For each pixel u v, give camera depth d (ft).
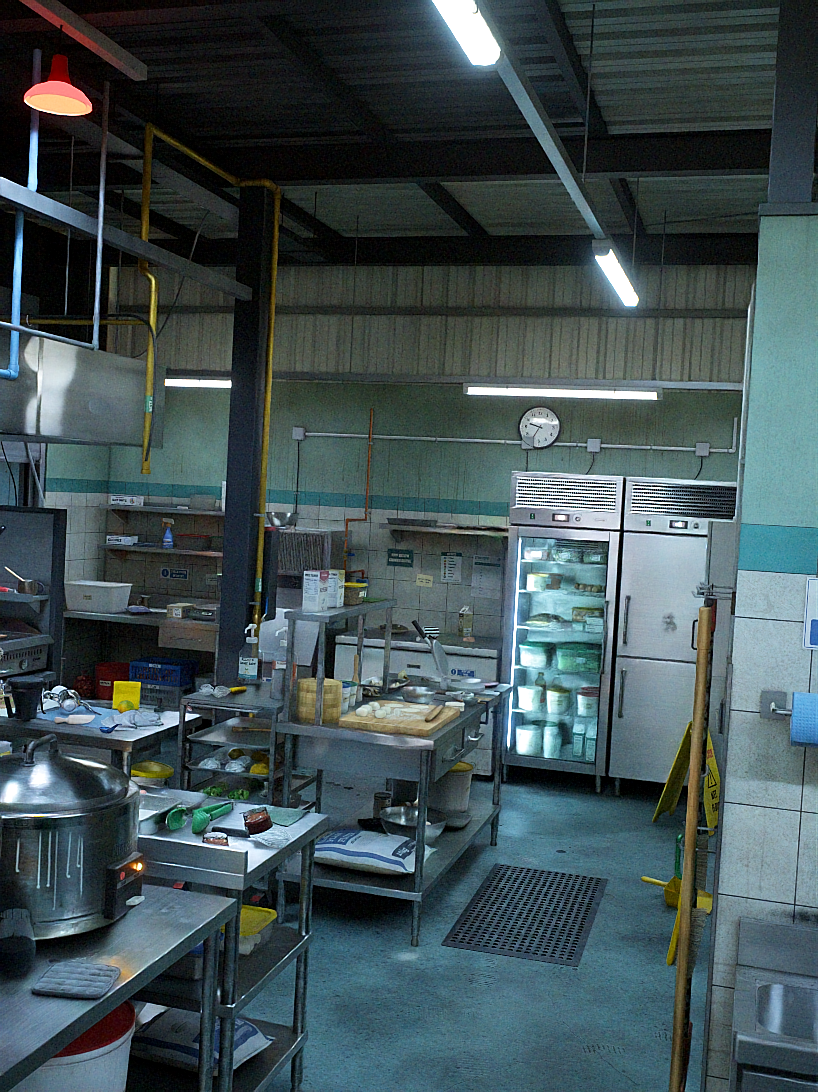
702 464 25.583
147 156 15.713
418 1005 13.738
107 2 12.388
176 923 8.921
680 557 23.385
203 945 9.400
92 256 26.928
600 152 17.284
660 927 16.712
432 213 23.752
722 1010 8.292
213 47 15.246
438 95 16.616
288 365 28.461
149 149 15.719
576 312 26.281
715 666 15.893
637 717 23.702
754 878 8.208
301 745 16.050
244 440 18.779
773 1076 7.012
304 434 28.124
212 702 16.340
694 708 9.199
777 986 7.895
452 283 27.209
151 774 17.925
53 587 22.062
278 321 28.462
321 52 15.331
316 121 18.166
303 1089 11.679
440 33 14.381
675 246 23.229
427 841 17.470
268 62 15.680
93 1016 7.454
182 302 29.178
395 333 27.633
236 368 18.788
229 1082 9.823
